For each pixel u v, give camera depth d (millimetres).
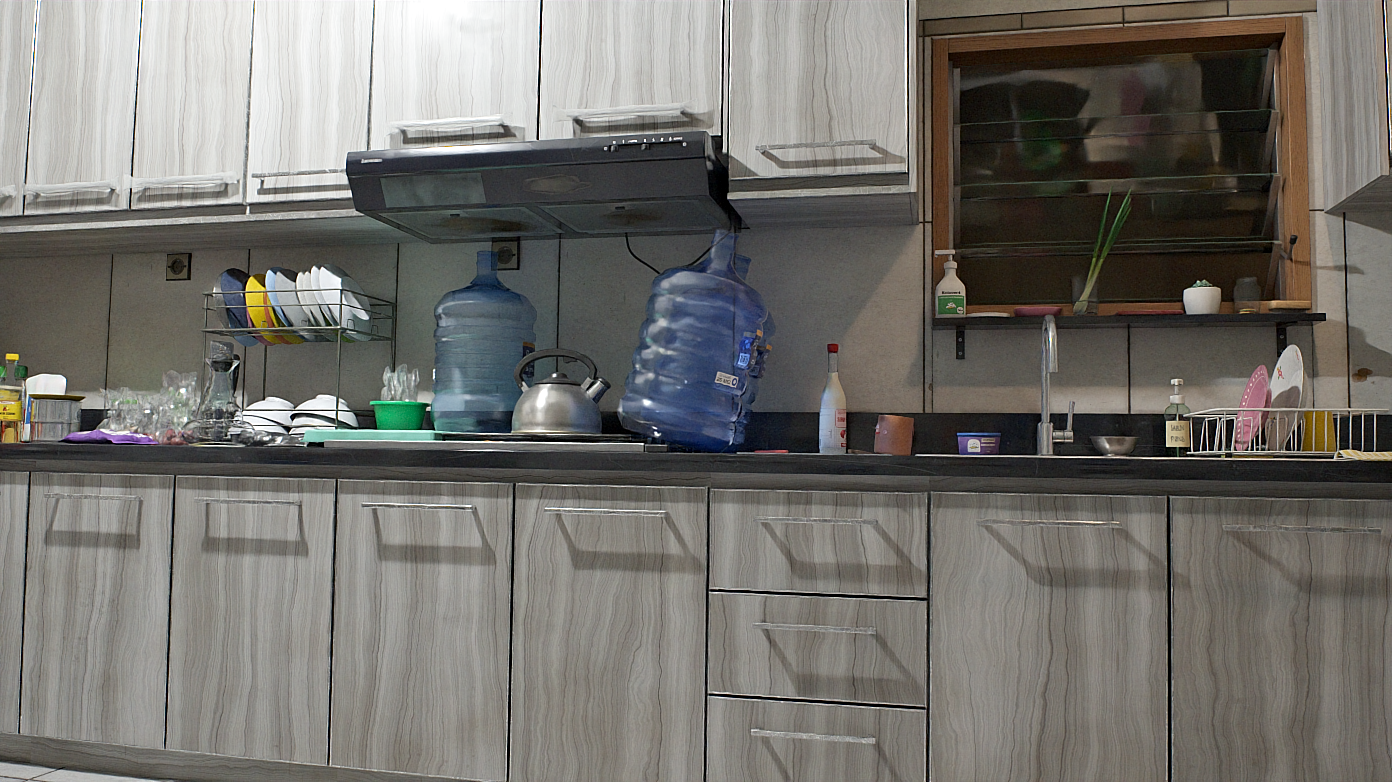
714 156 2537
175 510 2533
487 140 2696
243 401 3211
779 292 2857
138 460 2543
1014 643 2084
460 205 2619
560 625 2297
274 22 2863
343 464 2417
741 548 2218
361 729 2388
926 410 2749
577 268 2992
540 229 2885
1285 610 1977
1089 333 2670
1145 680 2025
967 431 2701
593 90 2639
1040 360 2693
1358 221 2544
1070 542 2072
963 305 2680
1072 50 2752
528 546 2325
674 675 2233
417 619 2373
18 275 3432
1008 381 2708
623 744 2249
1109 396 2650
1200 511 2022
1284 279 2623
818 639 2170
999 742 2078
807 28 2526
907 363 2768
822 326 2825
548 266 3011
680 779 2216
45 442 2980
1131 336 2647
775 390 2842
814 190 2500
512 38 2698
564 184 2539
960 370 2736
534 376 3000
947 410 2737
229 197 2859
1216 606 2005
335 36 2816
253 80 2866
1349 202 2457
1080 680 2052
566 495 2312
